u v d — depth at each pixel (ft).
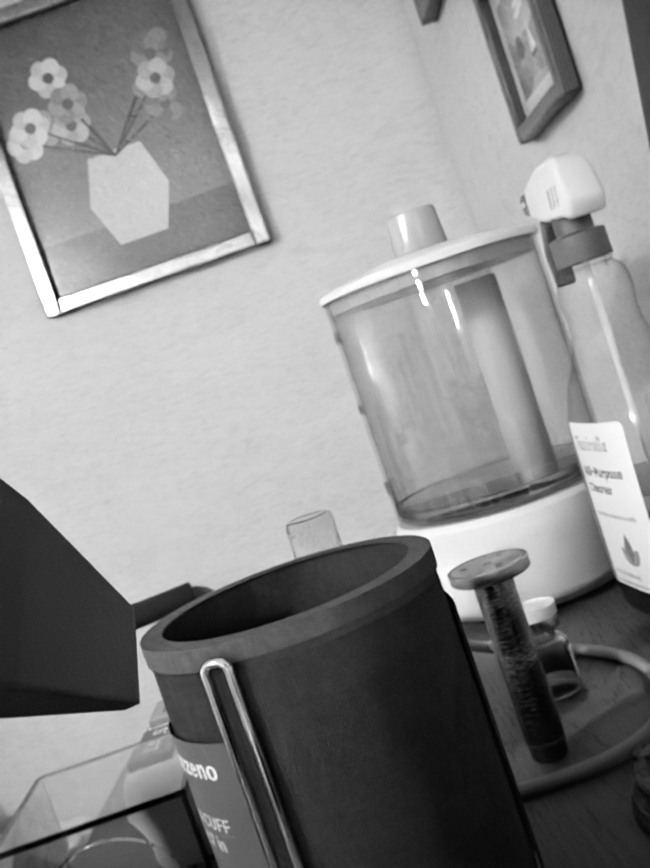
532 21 2.862
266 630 0.973
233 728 0.999
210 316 5.093
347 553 1.268
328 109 5.015
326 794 0.973
